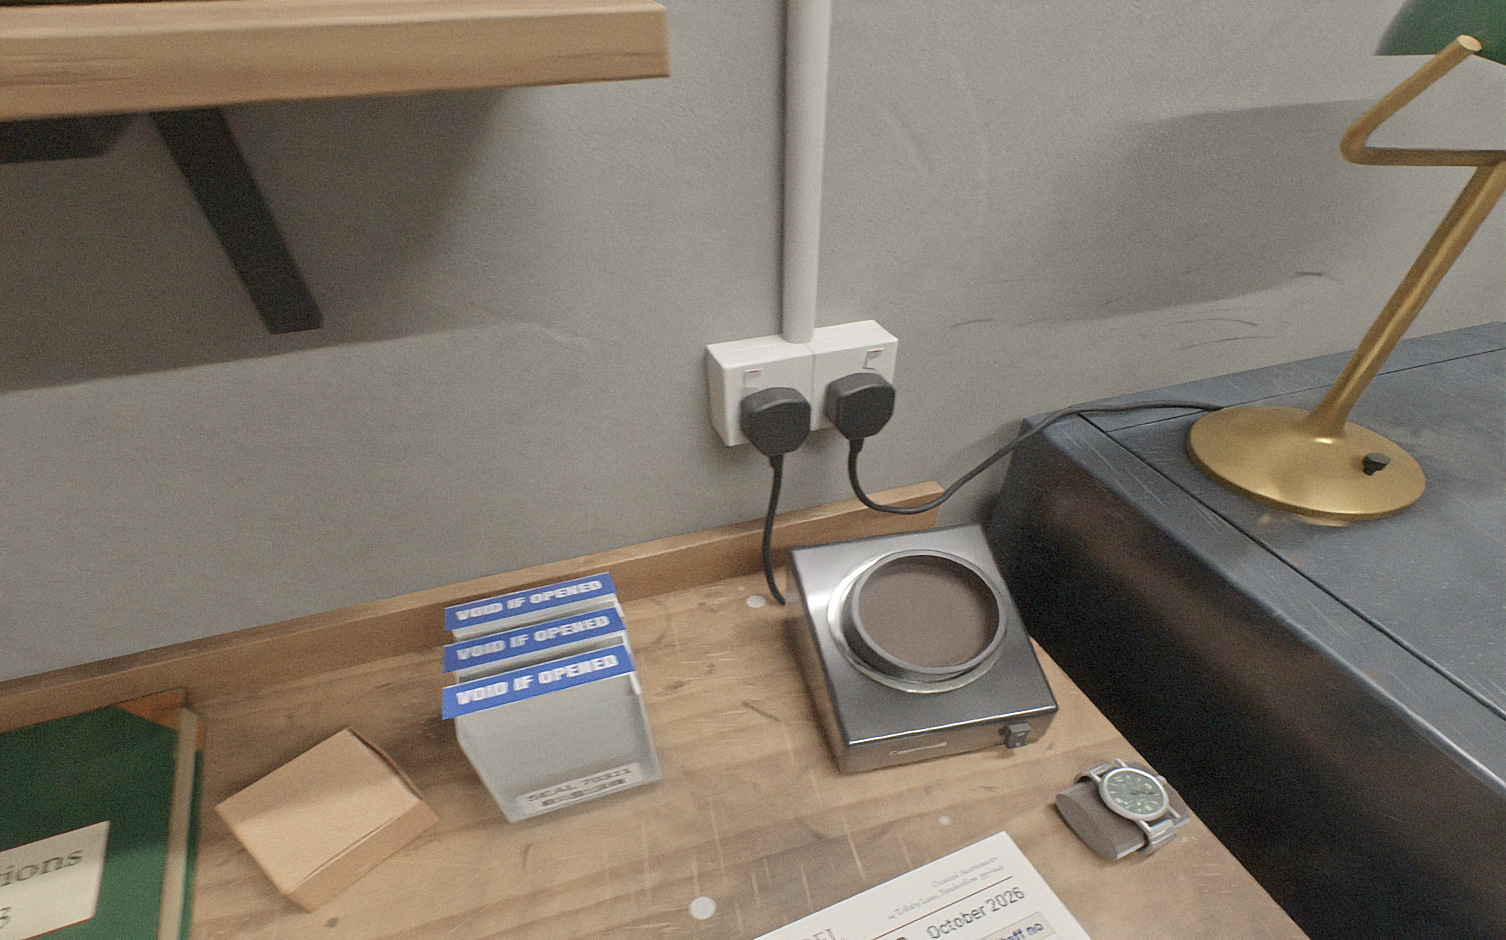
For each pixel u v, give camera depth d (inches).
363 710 22.49
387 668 23.69
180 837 19.20
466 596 23.18
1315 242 25.52
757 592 26.22
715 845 19.34
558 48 7.97
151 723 20.47
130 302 15.43
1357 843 18.52
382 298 16.99
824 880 18.66
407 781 19.50
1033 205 20.84
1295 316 27.98
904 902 18.24
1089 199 21.31
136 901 16.89
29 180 13.56
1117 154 20.56
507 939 17.62
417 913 18.06
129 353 16.10
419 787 20.58
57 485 17.59
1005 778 20.78
